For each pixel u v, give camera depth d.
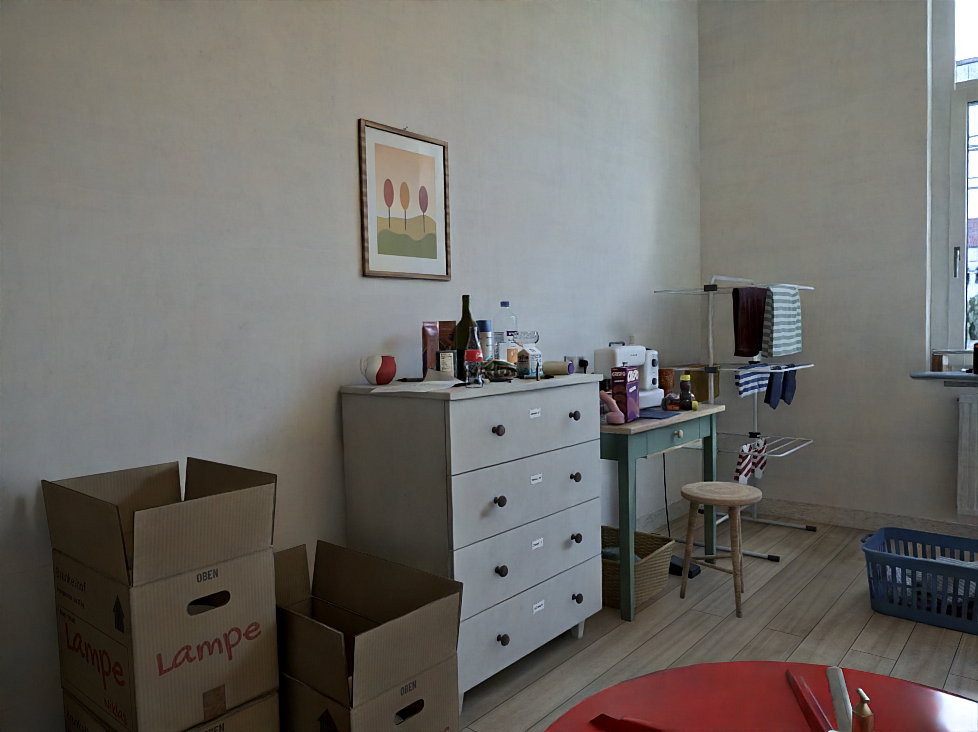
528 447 2.141
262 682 1.505
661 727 0.451
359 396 2.112
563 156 3.097
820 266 3.789
